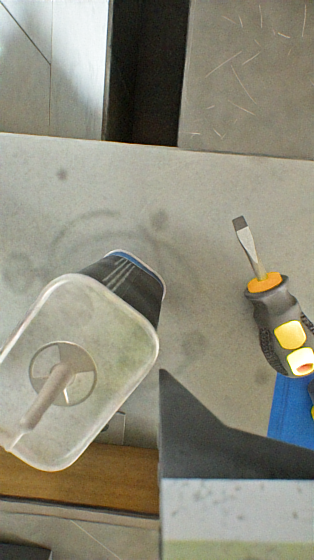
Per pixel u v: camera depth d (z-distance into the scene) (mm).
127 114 930
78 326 126
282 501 63
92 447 243
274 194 213
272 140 626
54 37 409
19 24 326
